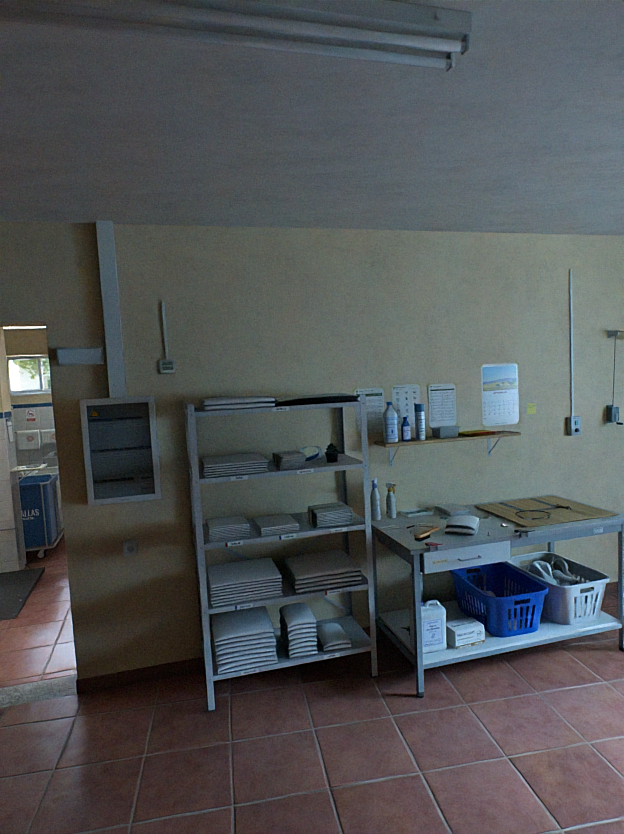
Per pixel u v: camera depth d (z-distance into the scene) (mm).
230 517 3184
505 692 3053
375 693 3106
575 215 3469
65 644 3894
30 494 5779
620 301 4125
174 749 2719
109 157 2232
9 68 1582
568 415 4066
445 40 1431
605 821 2166
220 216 3109
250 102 1847
